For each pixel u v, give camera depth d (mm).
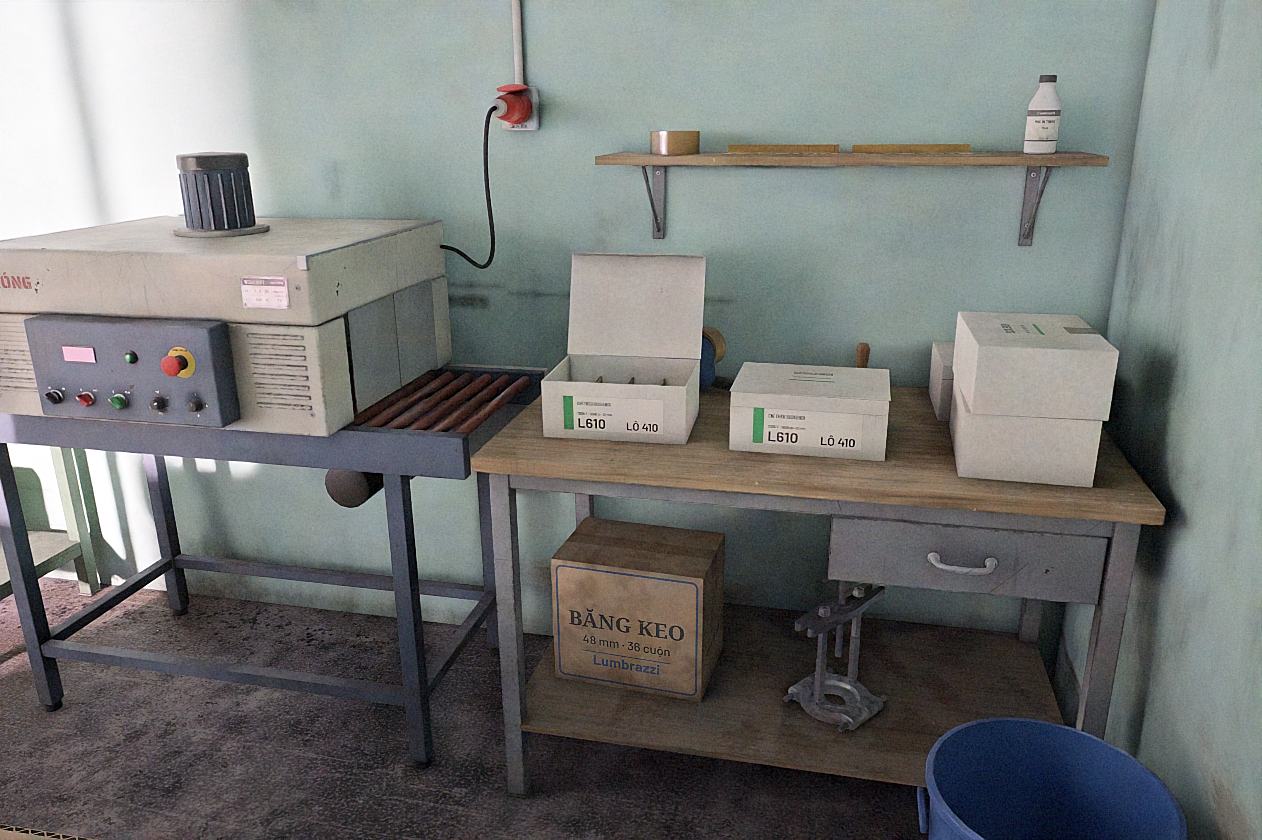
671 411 1816
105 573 2971
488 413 2032
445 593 2547
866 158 1860
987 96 1995
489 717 2303
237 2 2305
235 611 2808
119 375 1844
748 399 1758
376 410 2060
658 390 1808
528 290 2361
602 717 1997
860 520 1668
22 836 396
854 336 2212
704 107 2132
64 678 2481
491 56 2205
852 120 2069
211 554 2850
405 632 2014
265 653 2587
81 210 2586
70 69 2463
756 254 2206
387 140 2325
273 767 2134
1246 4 1428
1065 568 1610
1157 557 1664
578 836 1922
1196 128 1605
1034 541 1608
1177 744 1517
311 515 2722
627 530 2180
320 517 2717
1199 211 1568
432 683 2127
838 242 2155
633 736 1935
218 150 2437
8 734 2258
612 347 2029
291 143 2385
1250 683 1273
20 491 2947
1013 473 1631
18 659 2571
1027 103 1982
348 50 2278
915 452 1779
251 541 2801
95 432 2039
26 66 2489
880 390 1752
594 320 2037
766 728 1956
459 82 2241
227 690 2422
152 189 2516
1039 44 1944
